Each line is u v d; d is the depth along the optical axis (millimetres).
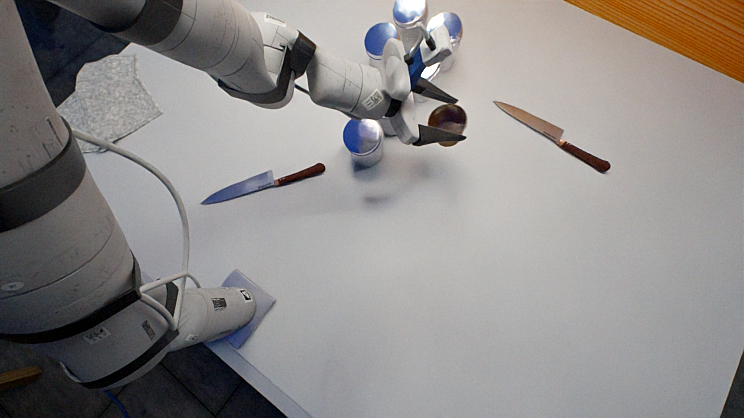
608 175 682
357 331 606
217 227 673
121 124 742
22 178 127
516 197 673
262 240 662
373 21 820
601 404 560
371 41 672
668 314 599
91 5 162
